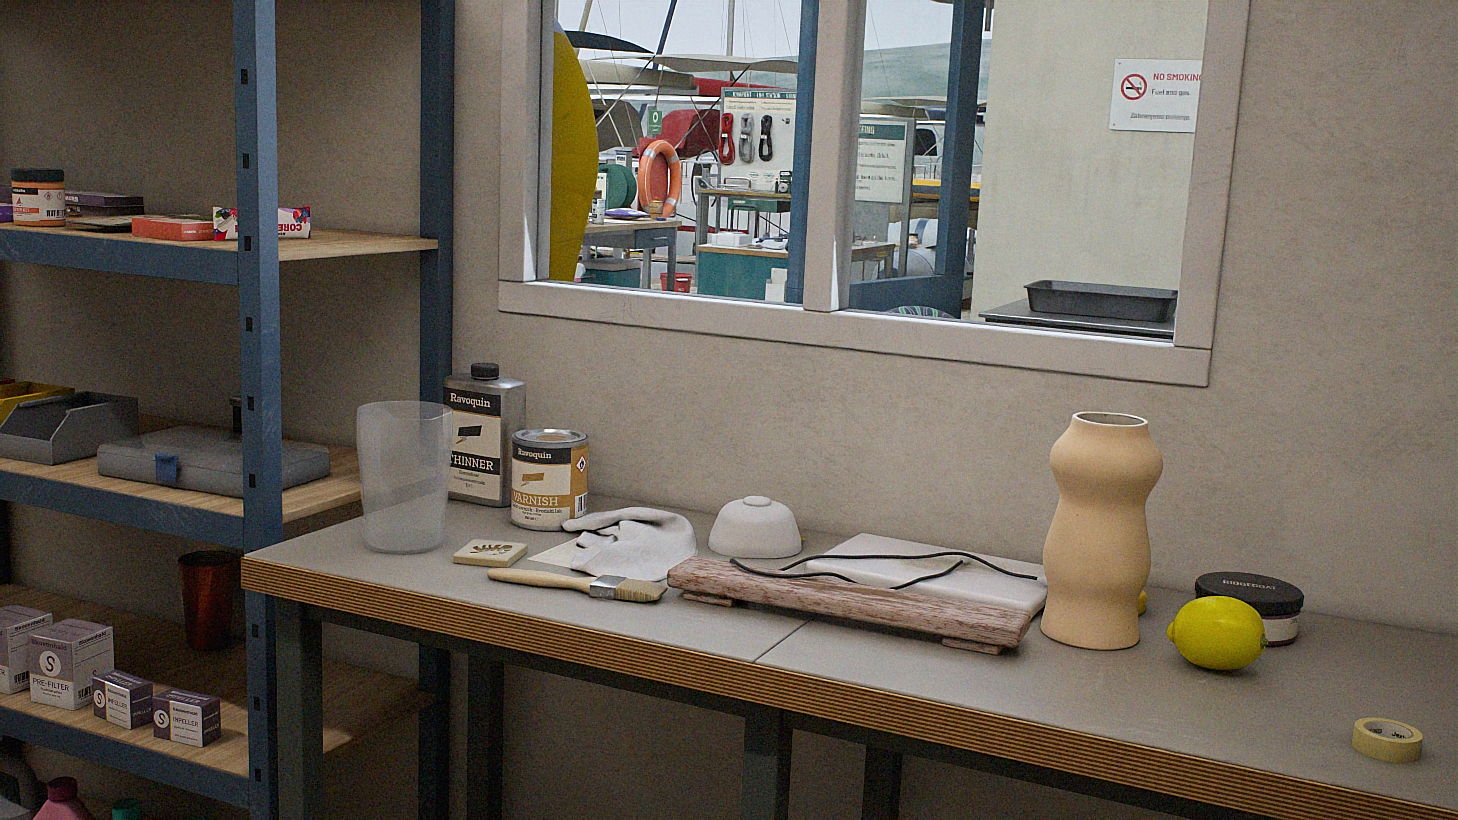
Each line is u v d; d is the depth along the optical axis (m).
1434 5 1.535
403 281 2.169
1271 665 1.495
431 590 1.611
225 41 2.243
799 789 2.014
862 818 1.900
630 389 2.030
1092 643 1.514
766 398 1.942
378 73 2.129
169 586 2.481
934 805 1.929
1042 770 1.368
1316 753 1.276
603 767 2.151
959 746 1.355
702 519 1.964
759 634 1.517
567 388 2.074
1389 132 1.572
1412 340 1.594
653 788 2.118
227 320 2.330
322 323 2.248
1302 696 1.412
